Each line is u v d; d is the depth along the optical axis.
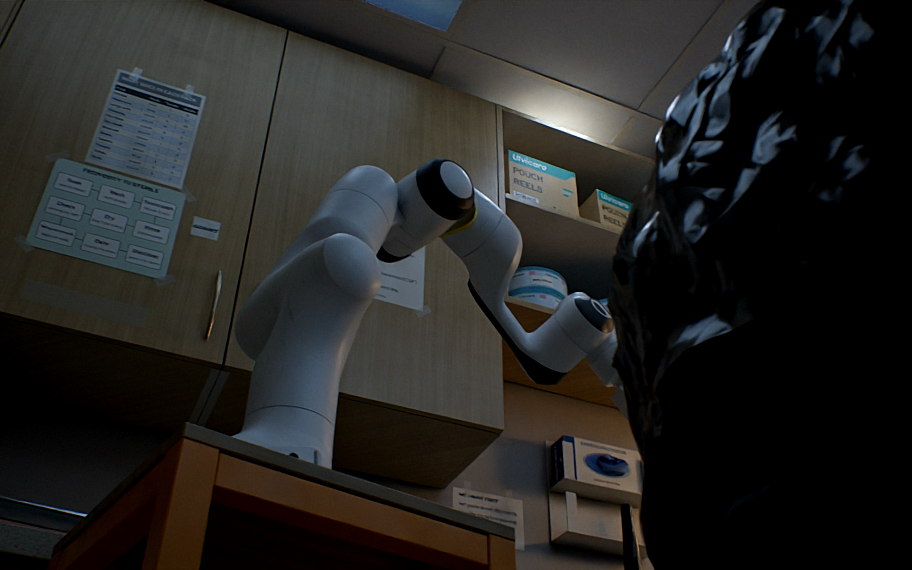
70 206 1.813
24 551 1.131
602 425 2.521
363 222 1.303
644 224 0.624
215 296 1.798
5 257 1.692
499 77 2.632
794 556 0.432
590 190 2.844
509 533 0.987
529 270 2.367
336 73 2.375
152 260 1.823
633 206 0.690
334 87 2.341
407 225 1.443
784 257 0.412
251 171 2.065
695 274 0.475
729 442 0.619
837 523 0.452
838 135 0.406
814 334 0.494
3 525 1.138
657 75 2.617
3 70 1.932
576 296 1.732
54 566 1.020
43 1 2.091
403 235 1.458
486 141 2.474
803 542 0.434
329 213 1.297
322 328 1.132
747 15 0.545
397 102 2.411
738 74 0.506
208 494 0.793
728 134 0.482
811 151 0.416
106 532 0.900
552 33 2.506
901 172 0.371
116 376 1.797
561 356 1.634
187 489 0.783
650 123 2.763
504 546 0.974
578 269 2.615
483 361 2.037
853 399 0.456
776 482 0.403
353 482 0.895
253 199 2.022
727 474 0.817
